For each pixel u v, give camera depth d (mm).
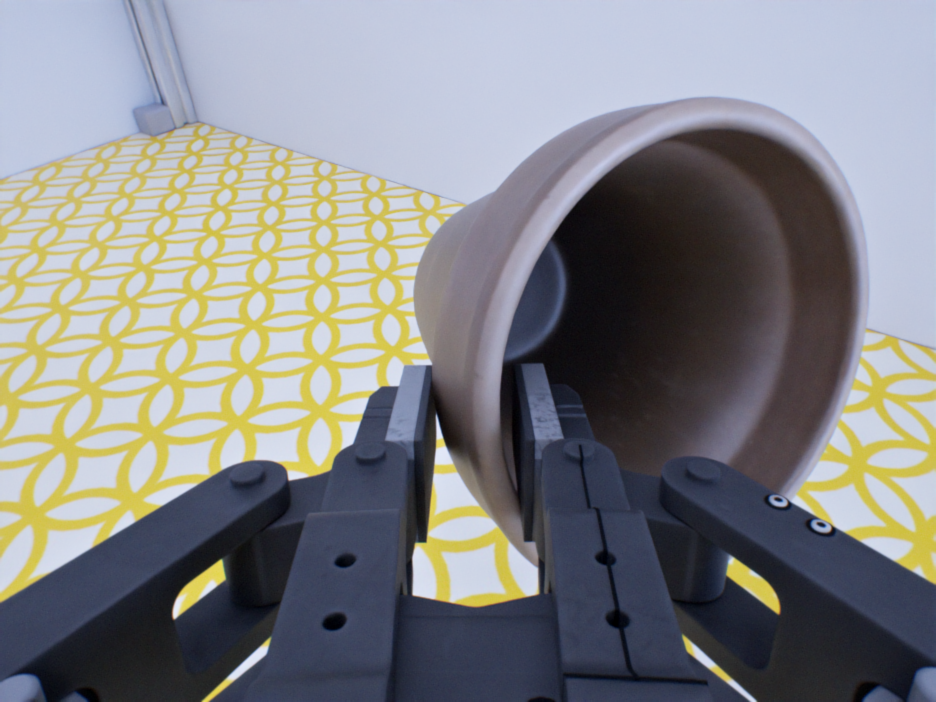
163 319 436
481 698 61
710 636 92
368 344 411
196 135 712
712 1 368
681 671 57
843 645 73
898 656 67
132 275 482
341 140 618
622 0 397
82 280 477
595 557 72
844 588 73
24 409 369
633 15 397
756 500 90
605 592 66
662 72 406
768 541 81
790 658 80
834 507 306
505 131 500
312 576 69
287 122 651
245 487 93
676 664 58
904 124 345
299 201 577
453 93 510
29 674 65
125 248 514
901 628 68
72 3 623
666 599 65
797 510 87
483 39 468
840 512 304
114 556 80
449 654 66
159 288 467
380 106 564
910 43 325
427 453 120
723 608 96
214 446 344
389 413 126
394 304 446
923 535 293
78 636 69
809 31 348
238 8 604
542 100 466
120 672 74
